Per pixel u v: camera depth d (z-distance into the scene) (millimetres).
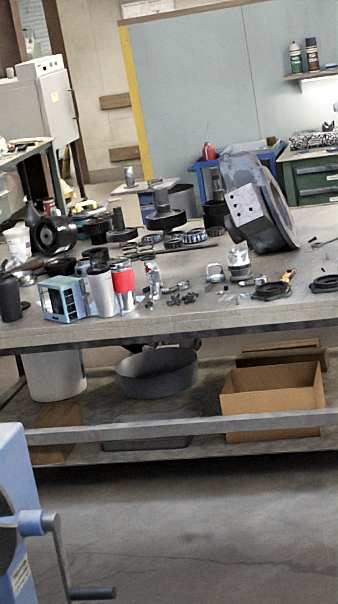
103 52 11854
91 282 3926
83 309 4015
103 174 12256
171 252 4778
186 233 4916
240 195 4223
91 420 4784
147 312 3944
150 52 7081
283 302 3776
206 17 6935
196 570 3812
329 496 4170
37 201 9836
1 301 4115
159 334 4001
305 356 4859
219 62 6999
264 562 3786
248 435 4267
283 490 4284
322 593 3538
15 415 5007
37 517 2547
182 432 4123
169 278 4355
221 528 4073
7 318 4136
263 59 6931
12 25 10089
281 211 4550
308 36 6827
